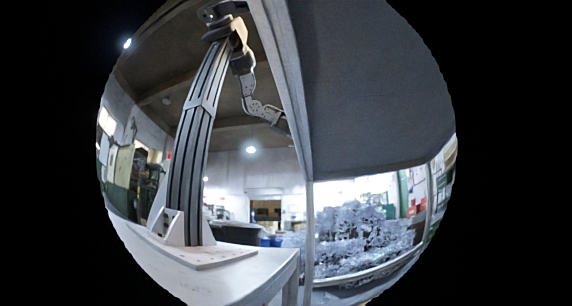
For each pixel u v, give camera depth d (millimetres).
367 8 138
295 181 12490
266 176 13016
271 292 165
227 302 76
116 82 4674
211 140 12657
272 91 8094
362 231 1111
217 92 440
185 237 251
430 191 601
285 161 13238
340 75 285
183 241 242
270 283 164
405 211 4331
